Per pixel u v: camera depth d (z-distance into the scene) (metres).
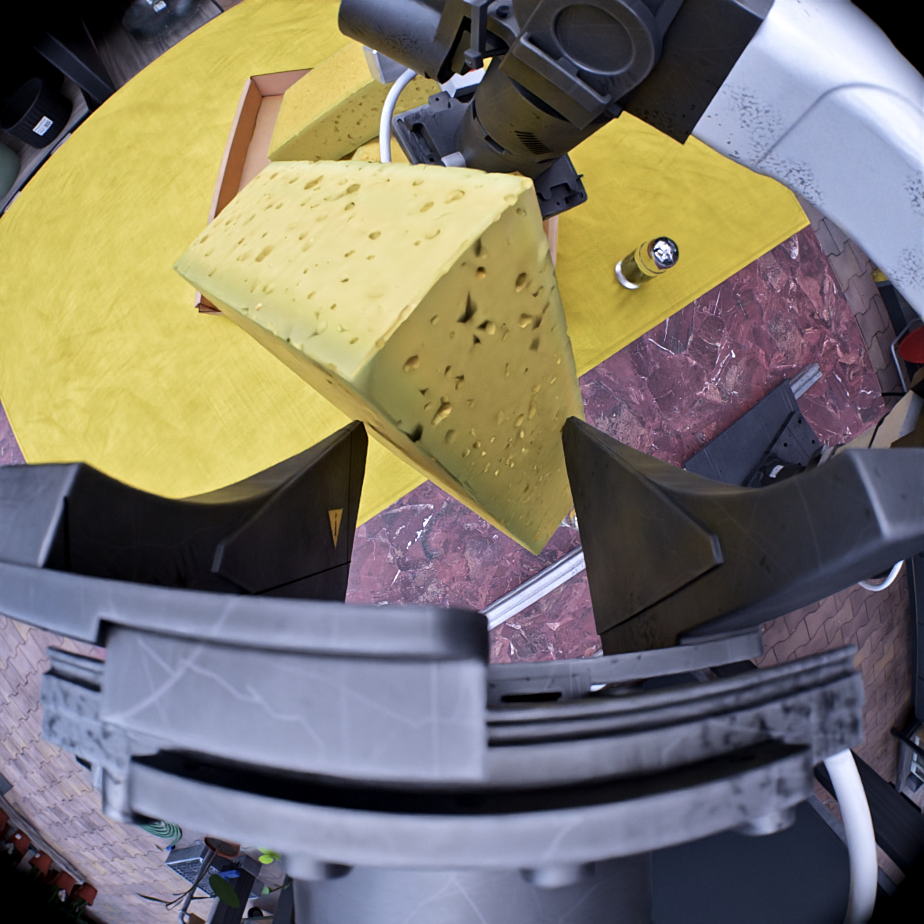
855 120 0.056
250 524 0.068
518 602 0.487
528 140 0.154
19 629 1.295
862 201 0.078
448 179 0.078
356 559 0.487
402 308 0.067
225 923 1.082
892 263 0.087
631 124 0.429
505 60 0.099
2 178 0.530
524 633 0.512
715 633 0.071
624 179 0.441
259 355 0.449
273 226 0.097
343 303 0.073
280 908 1.085
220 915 1.119
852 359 0.489
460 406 0.093
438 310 0.072
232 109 0.398
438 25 0.106
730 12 0.050
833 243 1.256
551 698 0.074
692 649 0.070
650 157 0.437
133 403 0.445
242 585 0.065
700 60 0.069
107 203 0.402
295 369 0.149
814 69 0.051
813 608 1.471
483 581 0.499
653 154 0.436
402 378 0.075
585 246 0.451
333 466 0.112
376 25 0.113
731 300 0.469
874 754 1.741
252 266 0.092
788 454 0.463
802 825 0.581
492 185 0.073
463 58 0.126
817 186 0.086
